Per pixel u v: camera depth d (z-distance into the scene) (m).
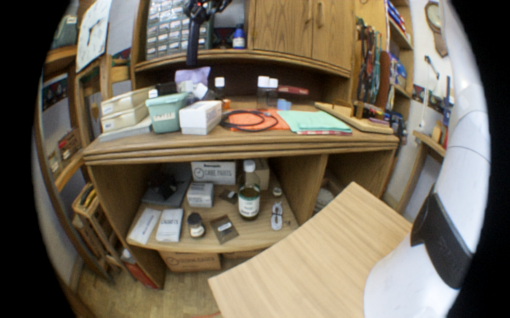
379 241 0.177
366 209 0.247
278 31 0.478
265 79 0.401
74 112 0.283
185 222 0.451
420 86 0.609
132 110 0.259
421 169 0.634
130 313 0.265
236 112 0.387
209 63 0.642
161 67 0.488
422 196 0.649
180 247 0.367
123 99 0.240
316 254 0.180
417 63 0.575
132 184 0.423
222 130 0.292
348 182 0.678
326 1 0.439
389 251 0.155
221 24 0.646
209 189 0.533
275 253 0.184
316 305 0.118
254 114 0.385
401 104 0.843
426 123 0.608
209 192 0.519
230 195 0.575
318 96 0.892
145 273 0.393
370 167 0.530
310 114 0.416
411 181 0.608
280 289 0.140
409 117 0.792
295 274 0.156
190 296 0.493
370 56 0.498
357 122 0.383
